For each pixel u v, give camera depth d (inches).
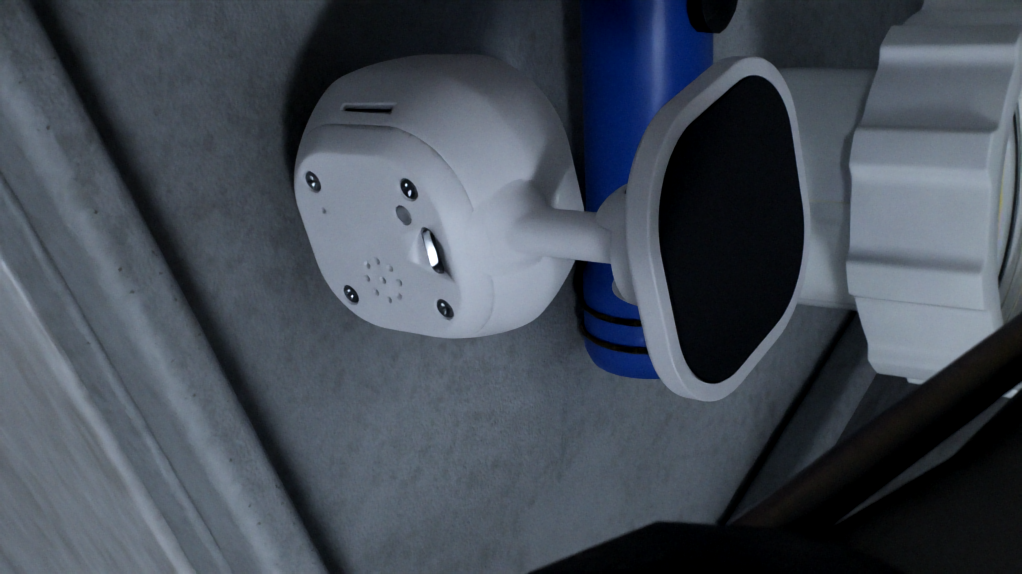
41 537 11.47
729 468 15.95
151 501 9.76
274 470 9.10
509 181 8.61
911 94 13.00
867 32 17.90
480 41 11.29
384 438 10.84
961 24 13.11
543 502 12.81
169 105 8.76
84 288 8.02
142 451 9.06
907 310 13.26
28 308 8.78
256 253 9.51
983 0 13.82
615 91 11.44
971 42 12.84
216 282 9.24
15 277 8.67
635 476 14.17
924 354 13.60
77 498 10.36
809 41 16.48
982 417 19.20
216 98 9.07
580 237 8.21
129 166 8.55
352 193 8.91
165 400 8.37
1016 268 15.52
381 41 10.32
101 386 8.78
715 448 15.60
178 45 8.77
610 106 11.52
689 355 7.64
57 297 8.32
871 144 12.94
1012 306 15.31
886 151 12.83
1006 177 15.41
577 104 12.56
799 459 16.38
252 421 9.65
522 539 12.59
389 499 10.97
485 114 8.56
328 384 10.25
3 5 7.06
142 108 8.59
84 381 8.88
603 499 13.70
